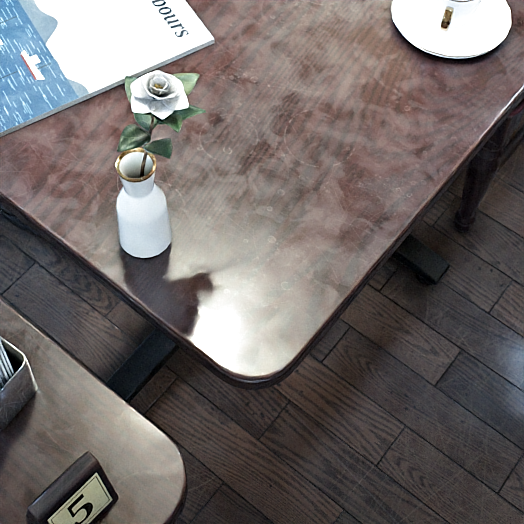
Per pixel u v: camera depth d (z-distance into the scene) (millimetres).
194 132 1031
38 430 850
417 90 1062
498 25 1105
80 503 780
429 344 1571
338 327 1589
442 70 1077
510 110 1065
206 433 1490
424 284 1632
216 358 887
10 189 992
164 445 842
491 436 1485
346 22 1119
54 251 1672
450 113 1044
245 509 1426
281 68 1080
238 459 1467
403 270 1647
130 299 931
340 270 937
